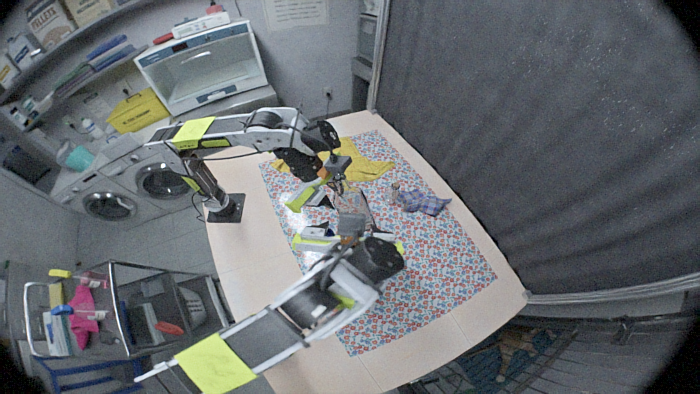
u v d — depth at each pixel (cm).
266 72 136.1
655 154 11.9
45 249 73.9
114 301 38.1
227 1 74.3
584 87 21.1
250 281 57.7
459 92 53.2
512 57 31.9
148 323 57.2
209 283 106.4
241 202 72.7
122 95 89.2
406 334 47.9
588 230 29.8
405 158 86.7
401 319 51.0
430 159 83.2
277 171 82.6
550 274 42.1
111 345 28.8
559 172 34.9
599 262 26.4
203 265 124.9
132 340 50.7
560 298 35.3
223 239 65.7
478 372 74.5
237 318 50.2
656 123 9.9
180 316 67.3
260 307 52.9
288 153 34.9
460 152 65.3
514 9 23.0
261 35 106.7
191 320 75.3
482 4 28.2
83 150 69.7
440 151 75.6
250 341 15.3
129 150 79.3
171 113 90.3
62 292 33.7
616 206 21.8
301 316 17.1
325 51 138.7
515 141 44.6
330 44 134.1
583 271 30.7
